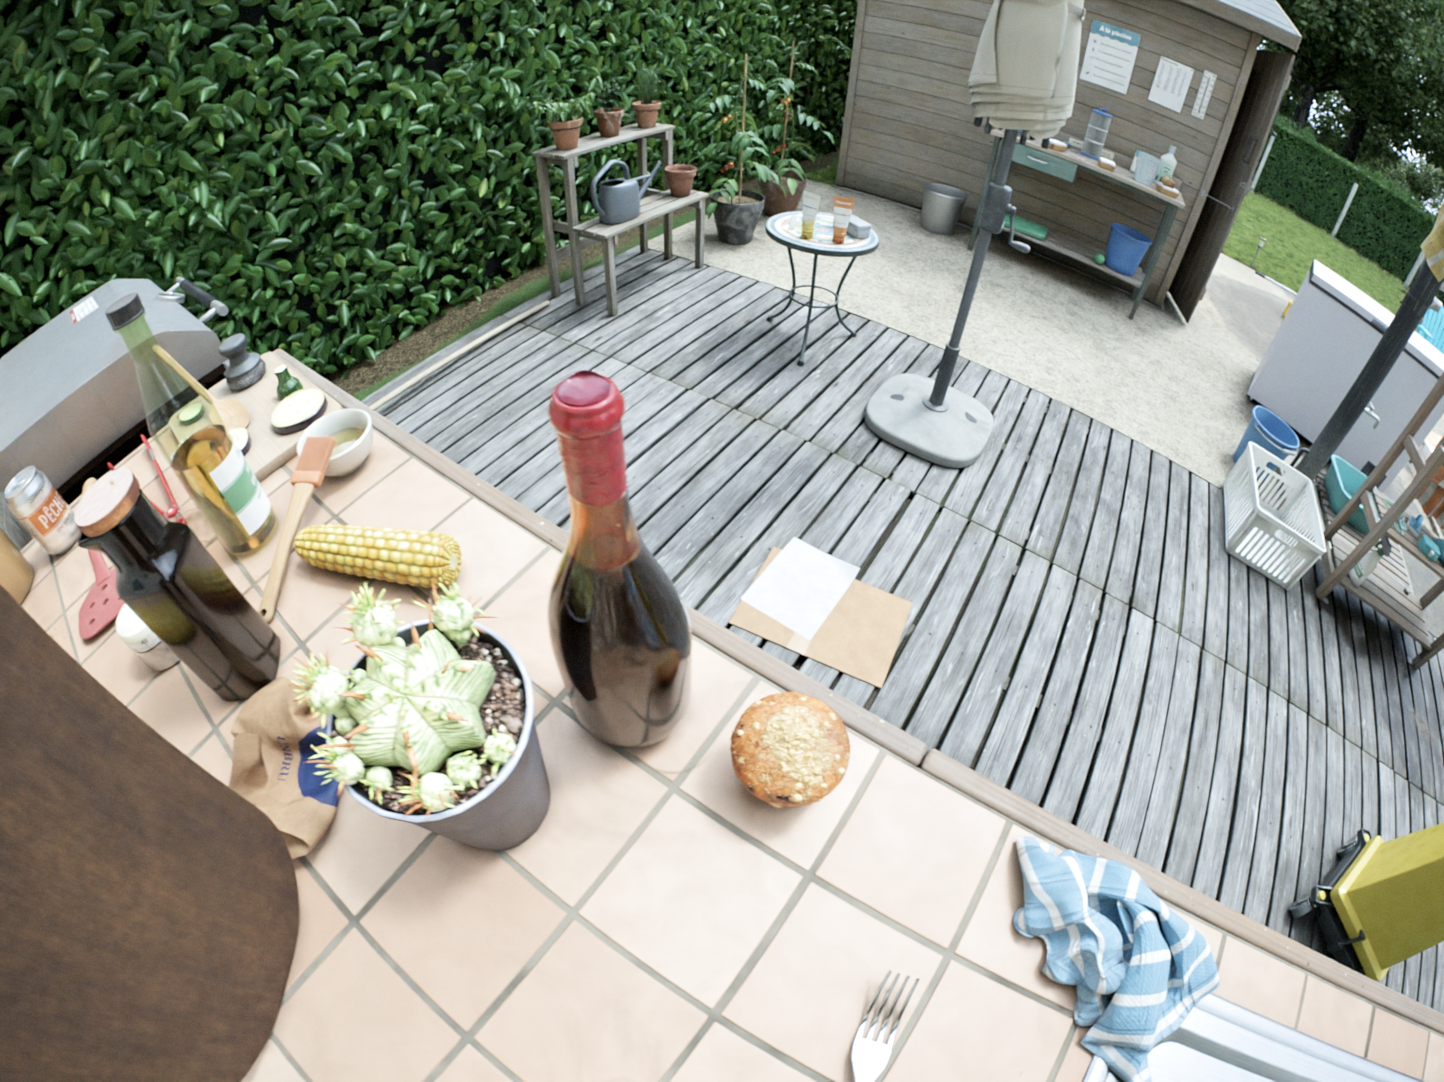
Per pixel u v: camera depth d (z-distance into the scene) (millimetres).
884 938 350
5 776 125
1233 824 1202
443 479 605
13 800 127
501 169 2422
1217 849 1160
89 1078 121
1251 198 9046
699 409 2153
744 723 392
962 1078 285
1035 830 396
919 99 3297
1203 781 1285
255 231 1694
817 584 1668
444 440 2017
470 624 314
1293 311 2186
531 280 2861
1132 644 1572
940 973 333
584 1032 305
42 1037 106
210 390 698
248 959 260
